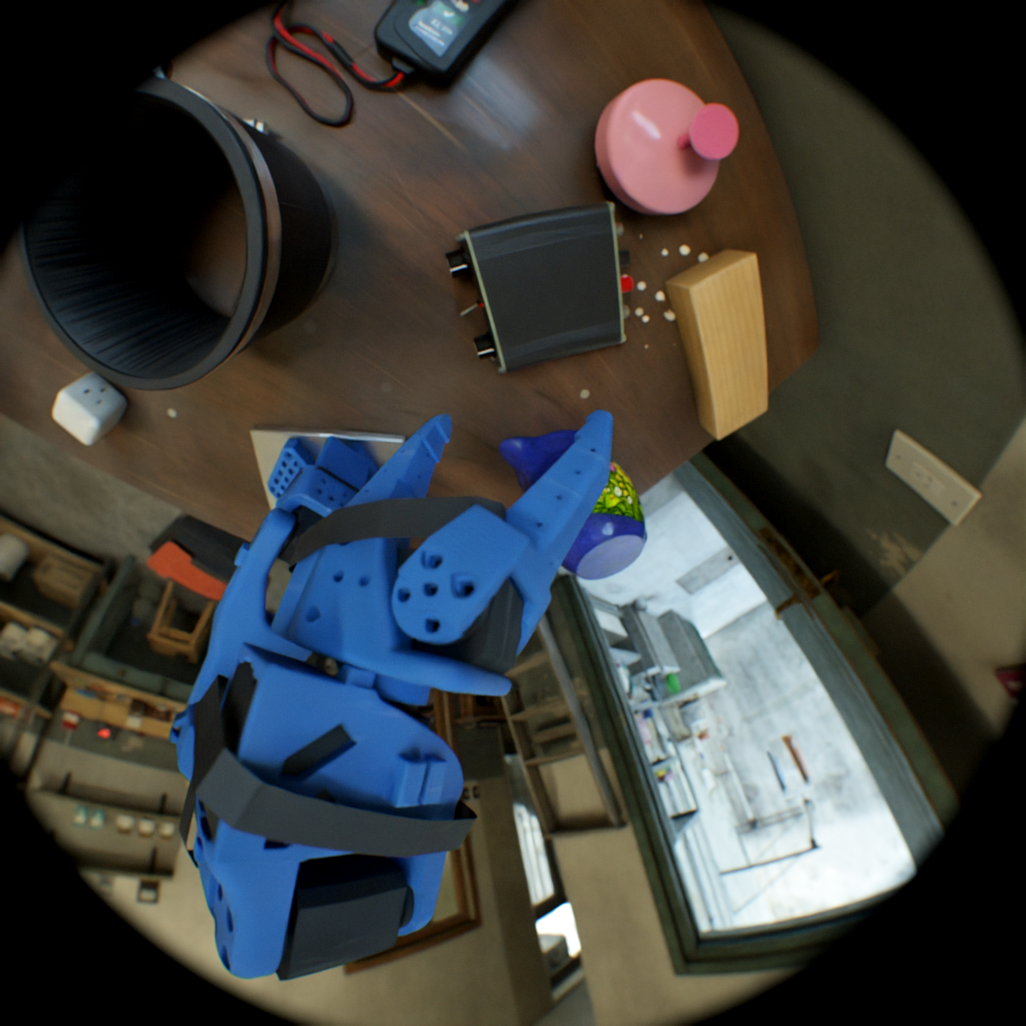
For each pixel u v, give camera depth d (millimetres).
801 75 70
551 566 84
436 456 125
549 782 1494
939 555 230
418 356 231
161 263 124
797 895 1672
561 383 267
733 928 657
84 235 68
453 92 112
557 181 158
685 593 2843
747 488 1032
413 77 102
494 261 160
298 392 229
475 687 59
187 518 832
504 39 90
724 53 87
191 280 150
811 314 236
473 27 77
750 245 190
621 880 964
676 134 108
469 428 284
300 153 120
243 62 71
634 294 219
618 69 104
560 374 261
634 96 98
